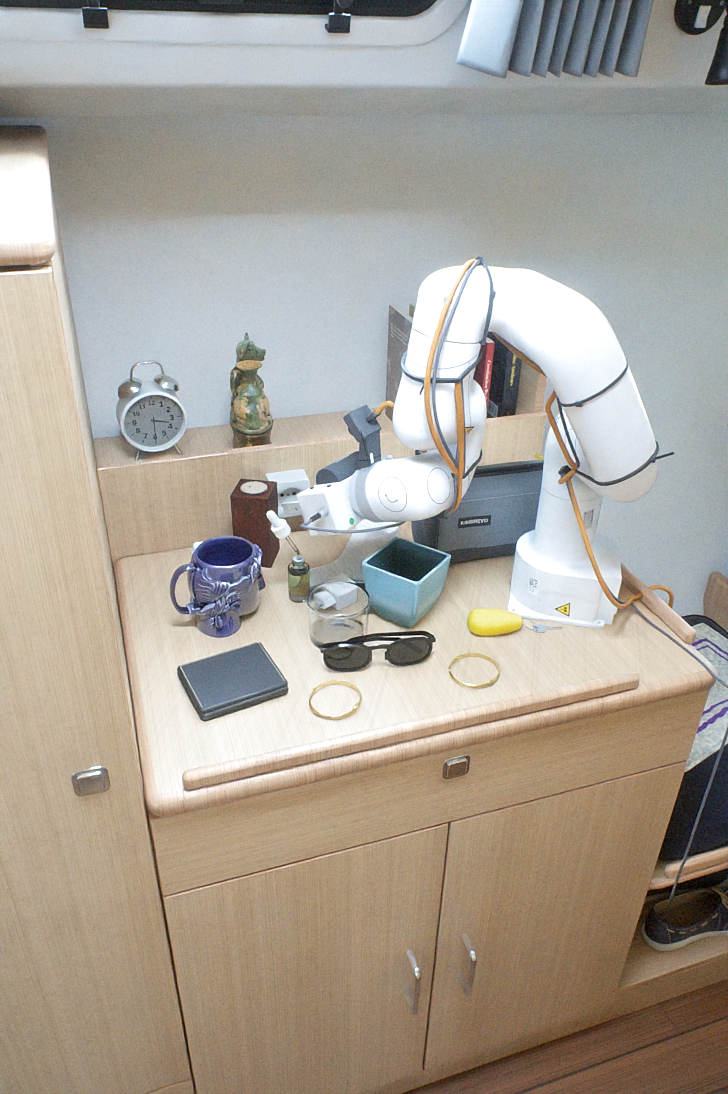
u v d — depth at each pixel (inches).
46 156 36.74
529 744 39.92
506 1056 57.77
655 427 66.13
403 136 52.86
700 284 63.20
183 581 47.24
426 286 34.93
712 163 59.73
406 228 55.53
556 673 41.00
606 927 51.43
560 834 44.65
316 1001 45.47
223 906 38.91
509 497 47.53
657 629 44.06
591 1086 56.22
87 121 47.56
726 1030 59.55
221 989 42.18
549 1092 55.86
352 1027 48.03
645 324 62.81
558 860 45.89
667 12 42.39
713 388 66.36
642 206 59.68
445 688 39.92
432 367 35.69
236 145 50.33
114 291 51.84
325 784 36.85
